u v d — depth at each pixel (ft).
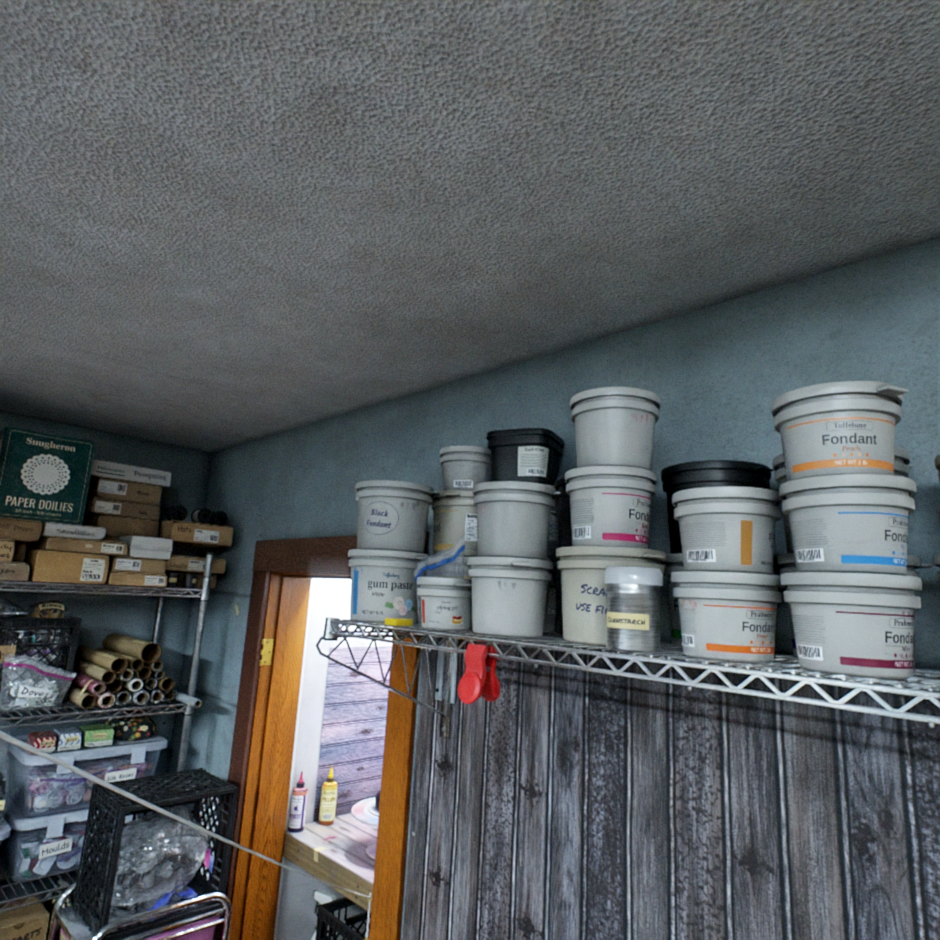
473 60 2.334
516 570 3.427
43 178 3.172
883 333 3.370
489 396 5.439
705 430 3.982
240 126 2.733
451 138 2.733
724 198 3.037
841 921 3.053
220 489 9.082
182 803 6.906
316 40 2.287
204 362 5.668
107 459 8.559
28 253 3.919
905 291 3.332
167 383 6.328
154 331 5.026
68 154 2.981
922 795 2.918
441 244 3.557
